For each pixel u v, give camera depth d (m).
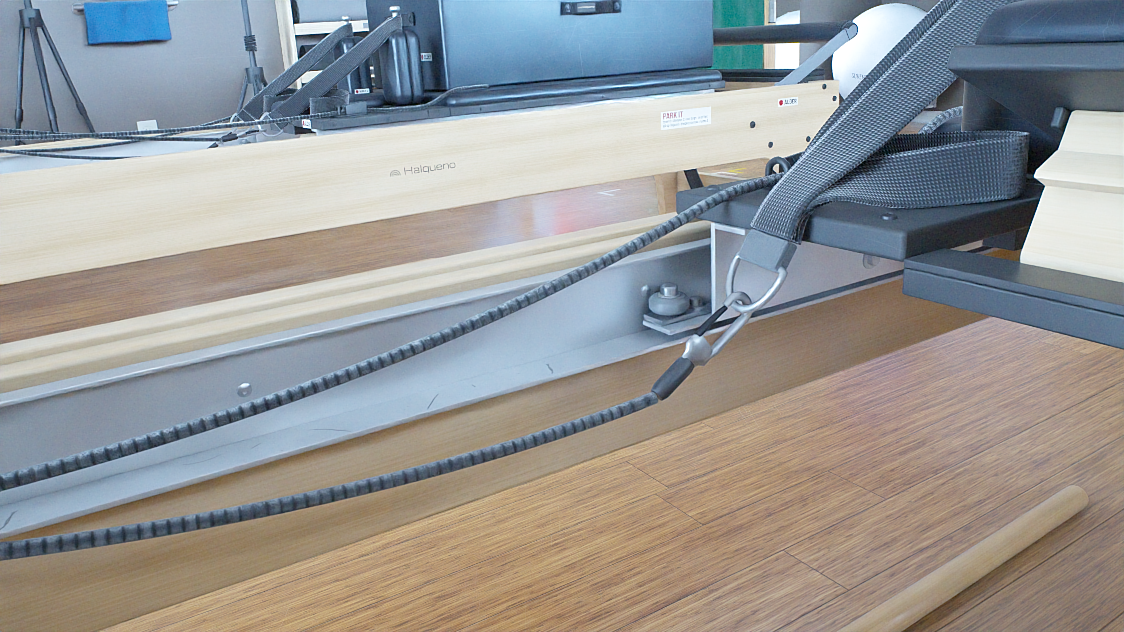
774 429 1.322
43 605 0.459
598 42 1.924
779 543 1.027
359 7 3.431
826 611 0.901
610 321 0.618
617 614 0.919
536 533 1.083
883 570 0.962
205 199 1.448
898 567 0.965
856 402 1.397
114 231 1.384
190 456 0.477
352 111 1.624
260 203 1.498
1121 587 0.900
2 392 0.425
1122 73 0.372
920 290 0.465
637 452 1.278
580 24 1.888
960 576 0.899
